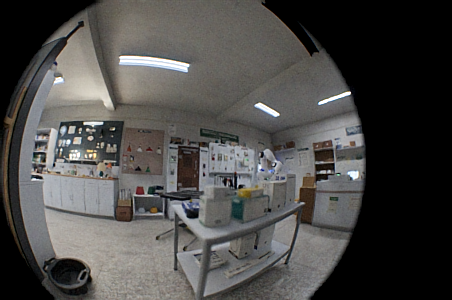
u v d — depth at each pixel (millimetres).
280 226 1863
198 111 3522
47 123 2206
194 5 603
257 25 694
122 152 2954
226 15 688
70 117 2484
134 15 687
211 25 900
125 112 3018
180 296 672
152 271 998
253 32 838
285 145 3790
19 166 402
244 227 586
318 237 961
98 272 766
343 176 884
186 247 1490
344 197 802
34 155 1870
